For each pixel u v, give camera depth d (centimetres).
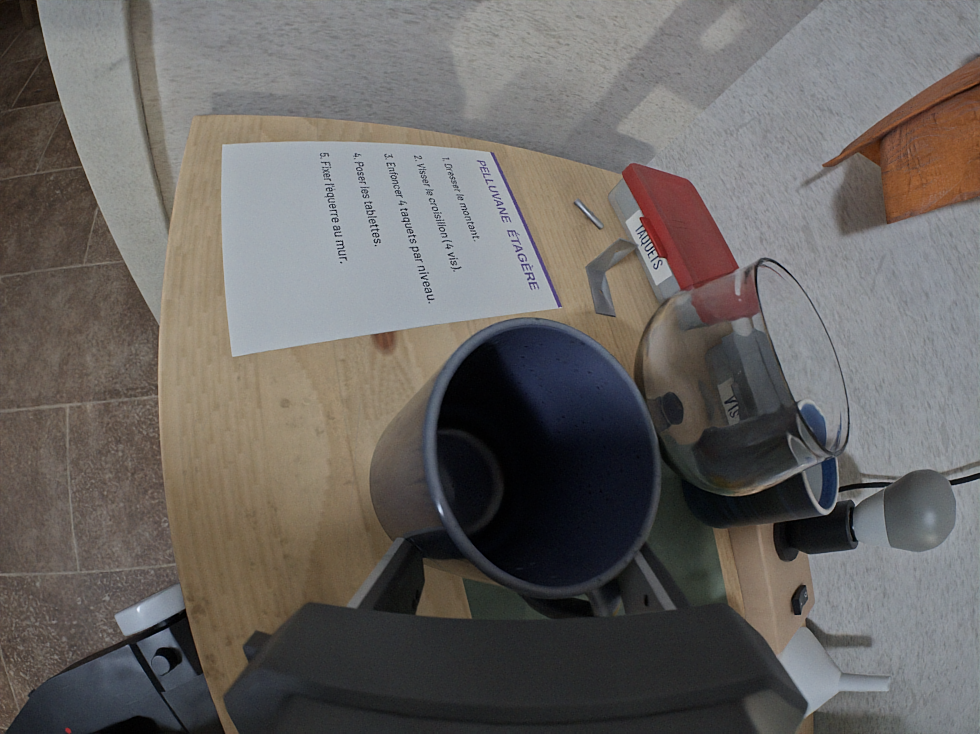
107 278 82.4
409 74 28.6
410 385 21.2
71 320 74.3
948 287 19.7
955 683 13.9
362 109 30.7
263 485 16.2
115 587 60.8
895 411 24.7
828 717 25.1
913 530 16.0
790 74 28.4
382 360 21.0
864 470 27.2
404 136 27.9
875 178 24.0
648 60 31.0
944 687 14.8
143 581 64.8
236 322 18.0
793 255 32.7
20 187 72.1
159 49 18.3
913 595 20.9
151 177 27.2
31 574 50.1
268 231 20.4
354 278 21.8
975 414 17.9
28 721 27.4
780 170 32.2
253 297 18.8
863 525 20.1
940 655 16.5
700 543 26.3
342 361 20.0
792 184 31.4
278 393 18.0
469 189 28.5
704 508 24.0
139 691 44.6
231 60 21.9
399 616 7.2
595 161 45.0
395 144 27.0
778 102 30.5
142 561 66.4
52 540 56.2
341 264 21.8
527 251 28.6
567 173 35.3
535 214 30.8
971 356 18.3
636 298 32.7
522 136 38.8
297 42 22.7
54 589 52.2
